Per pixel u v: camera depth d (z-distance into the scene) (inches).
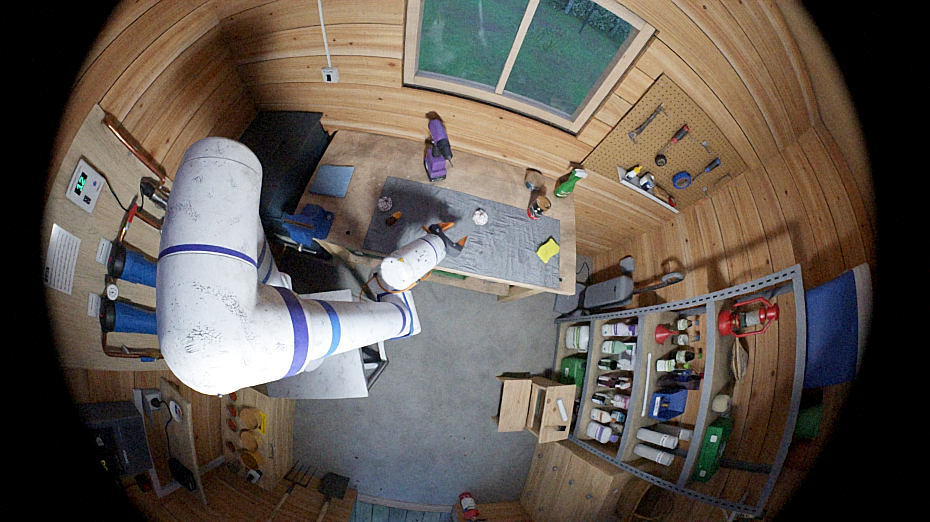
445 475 50.23
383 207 37.60
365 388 30.31
